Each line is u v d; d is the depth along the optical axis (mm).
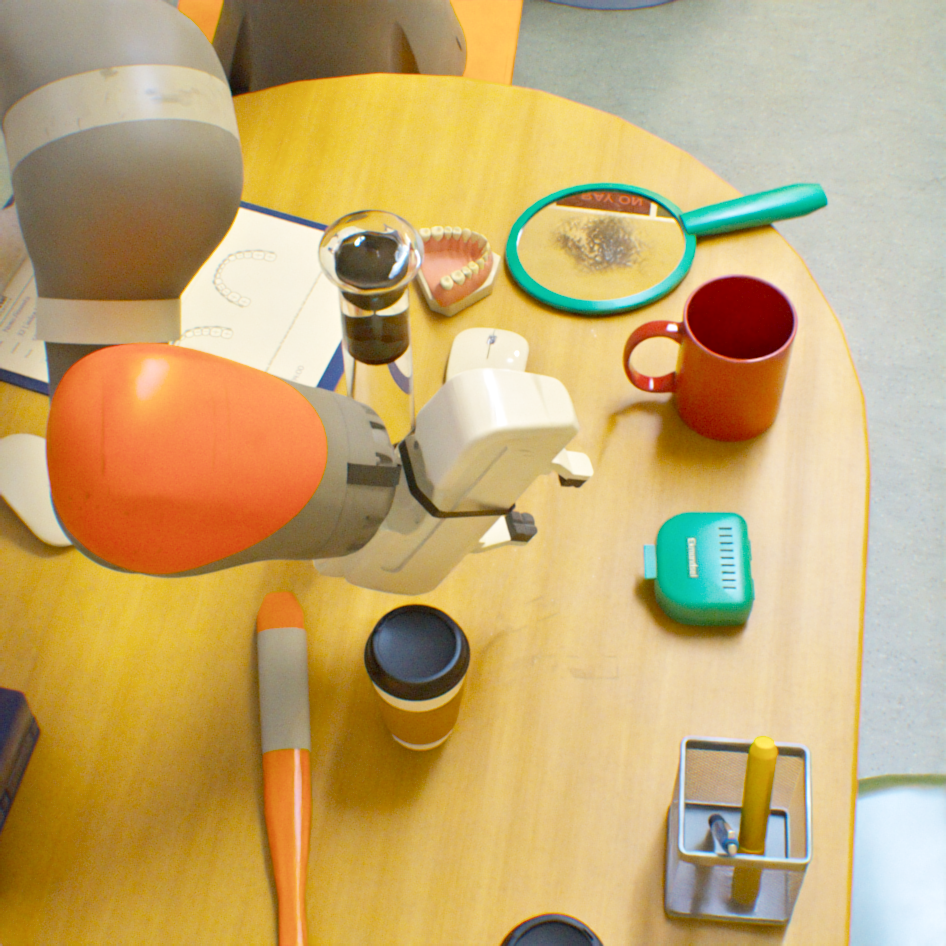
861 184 2581
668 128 2641
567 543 1371
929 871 1501
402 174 1575
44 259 1126
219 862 1233
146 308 1158
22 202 1112
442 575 1264
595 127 1605
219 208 1131
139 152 1083
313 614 1338
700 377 1372
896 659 2168
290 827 1229
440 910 1215
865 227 2538
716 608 1310
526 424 1132
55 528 1363
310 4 1667
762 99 2673
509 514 1269
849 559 1363
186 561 1085
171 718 1292
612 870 1230
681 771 1160
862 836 1518
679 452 1416
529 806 1255
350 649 1322
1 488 1376
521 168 1578
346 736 1284
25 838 1243
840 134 2634
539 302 1497
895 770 2090
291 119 1611
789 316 1377
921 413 2364
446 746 1280
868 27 2755
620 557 1364
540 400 1148
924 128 2640
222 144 1118
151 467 1033
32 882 1226
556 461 1195
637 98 2675
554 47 2733
